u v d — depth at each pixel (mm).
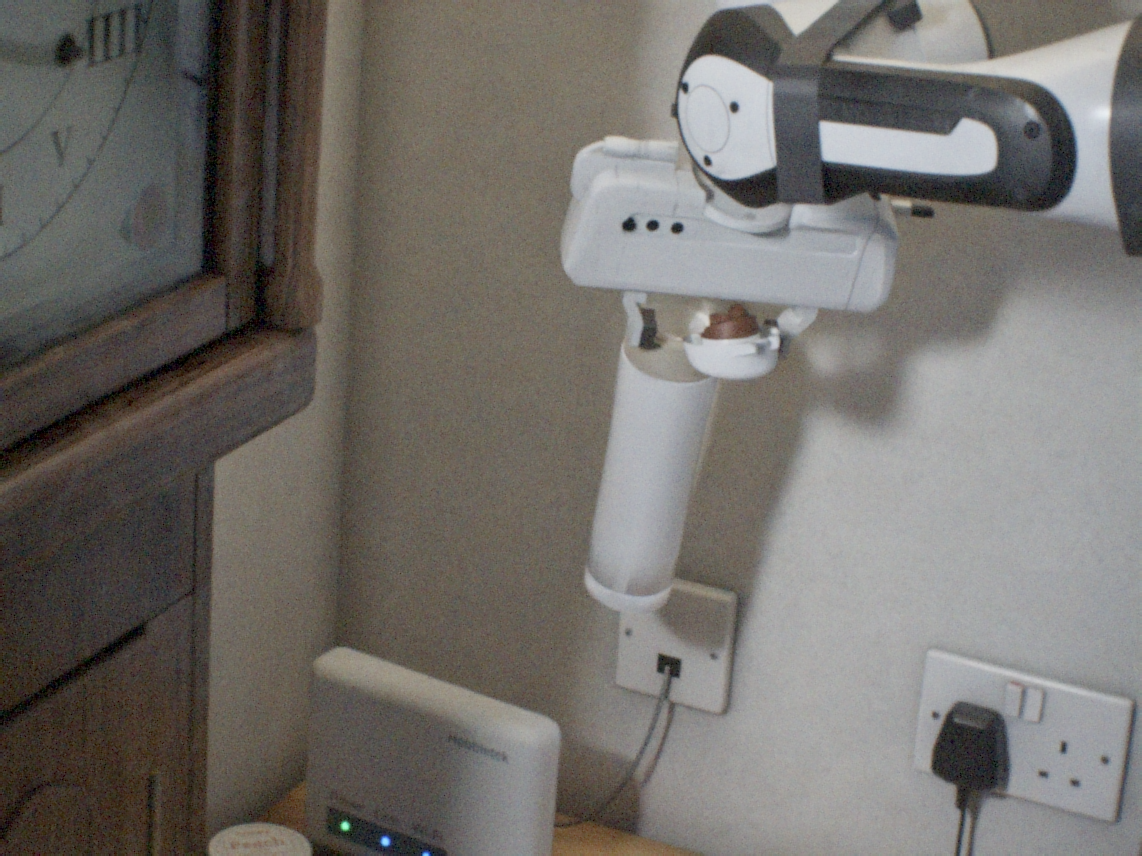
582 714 2035
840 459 1890
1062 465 1822
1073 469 1819
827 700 1944
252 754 2023
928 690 1898
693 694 1973
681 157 1640
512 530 2018
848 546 1905
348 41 1945
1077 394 1804
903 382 1855
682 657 1969
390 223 1993
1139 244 1315
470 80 1934
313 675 1917
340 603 2101
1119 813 1871
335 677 1907
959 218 1807
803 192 1407
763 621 1949
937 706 1898
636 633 1980
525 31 1906
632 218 1627
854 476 1889
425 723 1873
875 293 1673
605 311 1937
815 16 1442
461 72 1936
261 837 1850
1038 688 1862
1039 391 1815
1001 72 1325
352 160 1986
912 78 1348
